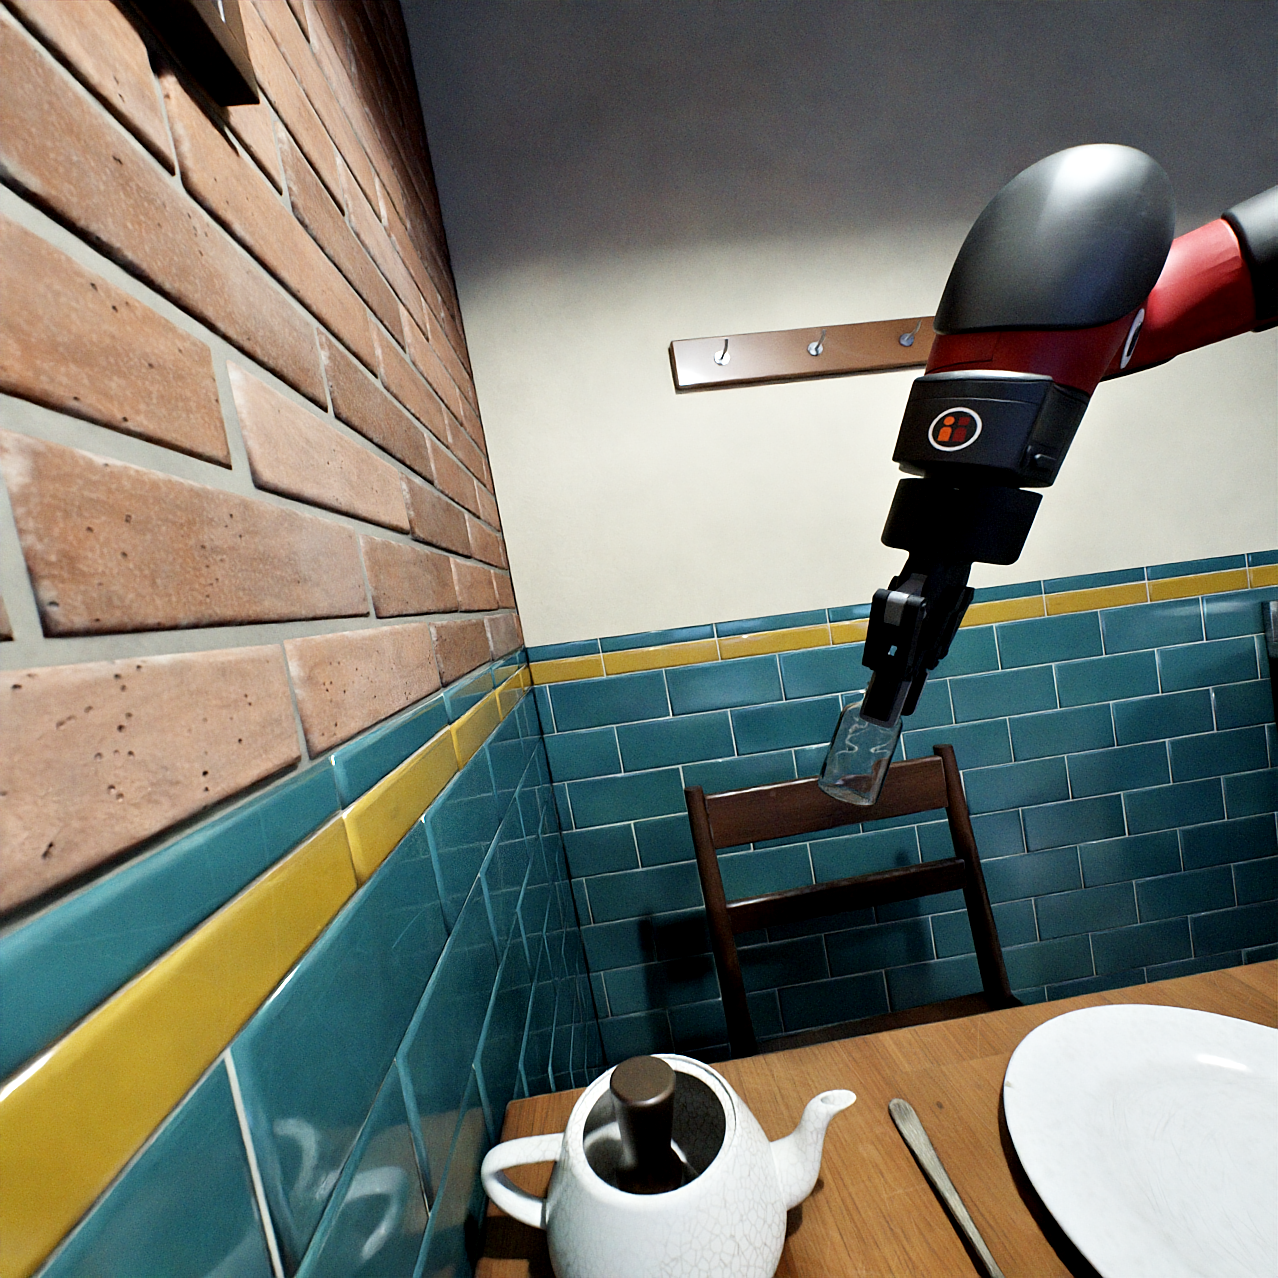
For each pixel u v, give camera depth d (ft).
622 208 3.177
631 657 3.303
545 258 3.159
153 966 0.540
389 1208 0.846
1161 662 3.554
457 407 2.546
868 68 3.242
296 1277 0.647
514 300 3.157
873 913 3.495
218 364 0.831
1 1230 0.381
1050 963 3.597
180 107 0.829
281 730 0.795
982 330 0.940
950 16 3.262
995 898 3.546
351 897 0.900
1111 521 3.484
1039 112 3.328
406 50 2.959
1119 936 3.623
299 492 0.977
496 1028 1.493
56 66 0.631
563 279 3.171
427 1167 0.984
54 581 0.510
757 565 3.332
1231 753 3.621
